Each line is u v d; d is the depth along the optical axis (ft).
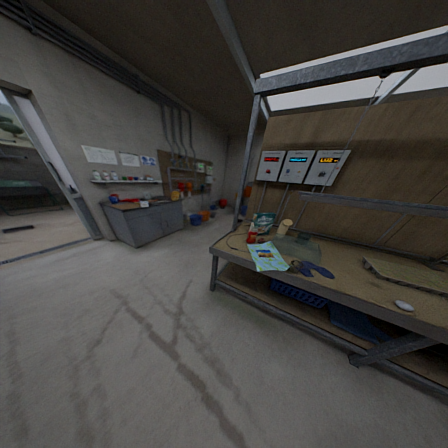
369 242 3.605
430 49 1.454
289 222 3.528
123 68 4.645
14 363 2.363
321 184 3.289
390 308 1.849
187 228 8.683
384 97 5.464
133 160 6.072
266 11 3.192
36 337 2.735
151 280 4.368
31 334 2.776
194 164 9.142
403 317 1.728
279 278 2.445
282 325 3.316
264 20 3.377
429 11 2.971
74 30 3.663
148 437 1.800
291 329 3.242
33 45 3.258
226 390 2.245
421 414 2.154
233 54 4.058
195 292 4.051
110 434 1.800
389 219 3.202
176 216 7.424
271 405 2.130
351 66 1.741
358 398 2.267
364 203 2.237
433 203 2.765
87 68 4.075
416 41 1.471
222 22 3.233
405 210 2.045
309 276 2.345
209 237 7.671
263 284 3.870
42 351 2.539
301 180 3.453
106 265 4.879
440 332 1.605
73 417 1.901
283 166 3.505
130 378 2.294
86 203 5.538
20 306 3.291
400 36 3.500
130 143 5.744
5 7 2.865
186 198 10.203
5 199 8.420
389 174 2.873
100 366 2.405
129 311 3.369
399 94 5.643
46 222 7.989
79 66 3.938
